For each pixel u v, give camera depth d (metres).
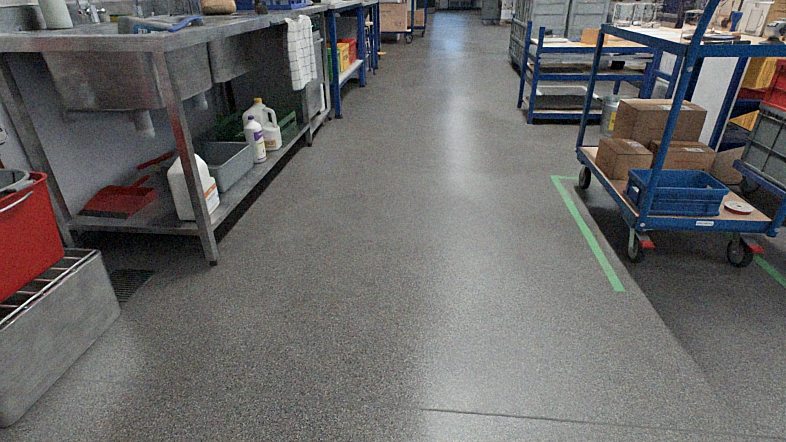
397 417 1.179
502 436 1.125
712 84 2.431
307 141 3.151
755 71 3.137
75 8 1.868
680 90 1.428
